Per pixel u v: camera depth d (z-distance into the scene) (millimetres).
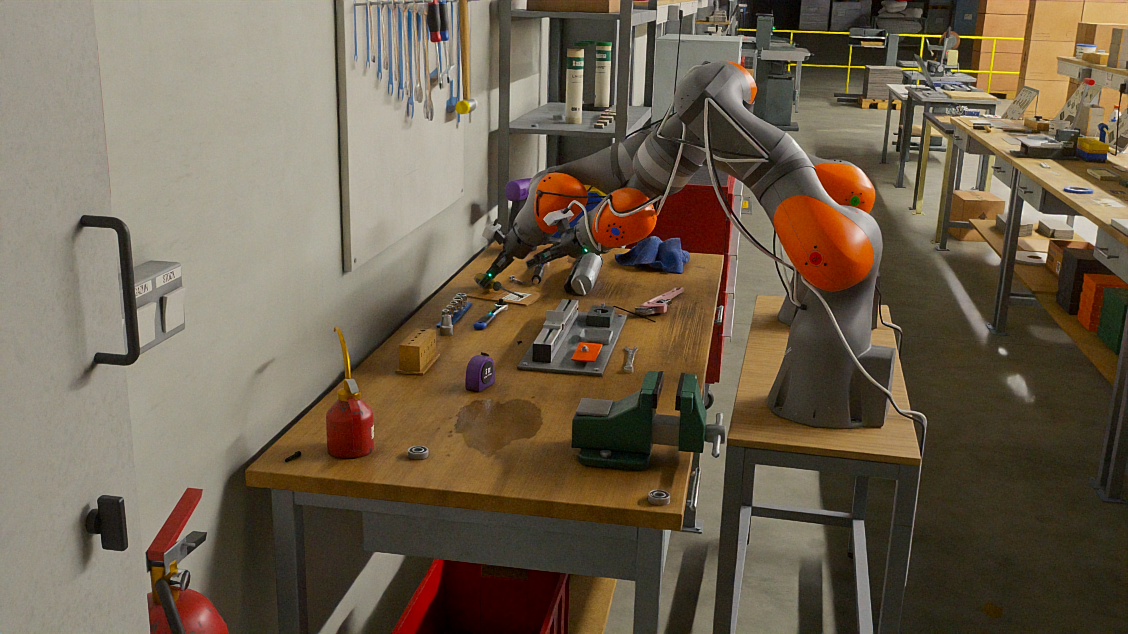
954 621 3125
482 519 1819
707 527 3632
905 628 3084
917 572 3385
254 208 1869
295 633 1945
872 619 3124
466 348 2476
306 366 2146
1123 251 3944
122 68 1451
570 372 2330
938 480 4032
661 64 5973
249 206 1850
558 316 2499
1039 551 3535
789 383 2377
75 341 926
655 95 6023
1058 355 5485
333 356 2285
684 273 3181
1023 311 6238
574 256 2742
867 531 3635
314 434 1986
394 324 2672
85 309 937
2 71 812
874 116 15969
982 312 6196
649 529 1772
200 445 1742
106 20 1408
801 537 3582
